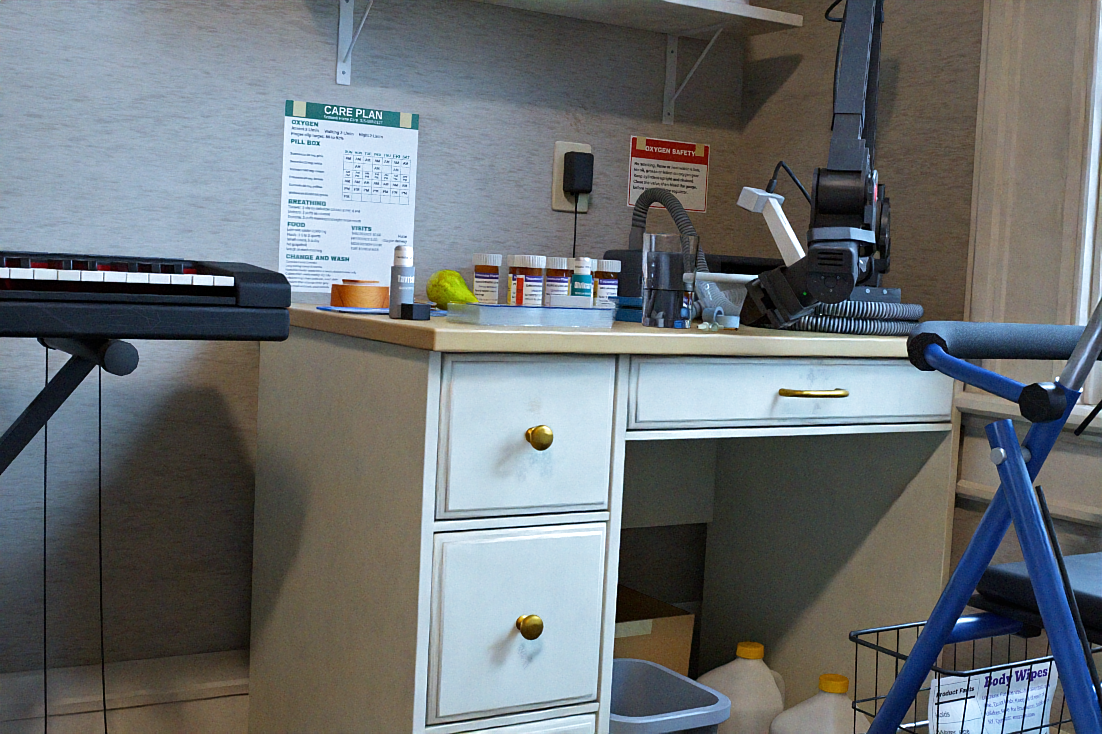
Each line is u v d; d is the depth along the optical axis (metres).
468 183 2.113
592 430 1.558
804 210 2.241
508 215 2.155
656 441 2.266
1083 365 1.030
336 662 1.657
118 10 1.809
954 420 1.885
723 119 2.366
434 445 1.457
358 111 2.005
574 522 1.655
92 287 1.477
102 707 1.854
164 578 1.911
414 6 2.038
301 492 1.761
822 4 2.205
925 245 2.012
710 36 2.291
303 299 1.986
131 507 1.877
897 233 2.061
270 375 1.865
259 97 1.924
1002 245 1.862
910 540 1.951
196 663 1.935
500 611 1.514
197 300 1.393
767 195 1.701
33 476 1.804
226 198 1.912
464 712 1.501
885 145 2.083
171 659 1.919
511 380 1.496
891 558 1.983
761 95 2.336
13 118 1.751
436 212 2.088
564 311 1.714
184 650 1.935
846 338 1.723
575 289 1.848
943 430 1.878
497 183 2.140
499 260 2.018
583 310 1.715
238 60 1.903
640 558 2.352
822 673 2.106
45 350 1.798
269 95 1.932
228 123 1.904
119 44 1.814
